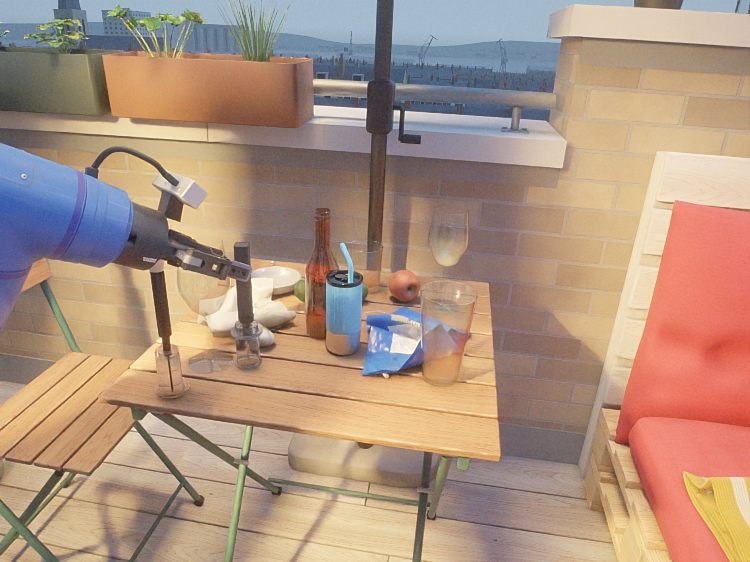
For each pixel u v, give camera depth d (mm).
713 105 1252
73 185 545
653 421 1261
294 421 751
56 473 1003
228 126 1418
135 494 1514
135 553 1251
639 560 1133
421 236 1496
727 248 1142
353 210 1497
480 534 1444
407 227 1492
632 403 1352
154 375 835
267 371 861
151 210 630
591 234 1418
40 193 517
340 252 1553
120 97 1345
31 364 1912
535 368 1601
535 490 1597
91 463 994
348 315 878
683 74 1237
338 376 857
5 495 1482
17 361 1917
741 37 1155
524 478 1641
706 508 987
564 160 1356
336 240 1541
